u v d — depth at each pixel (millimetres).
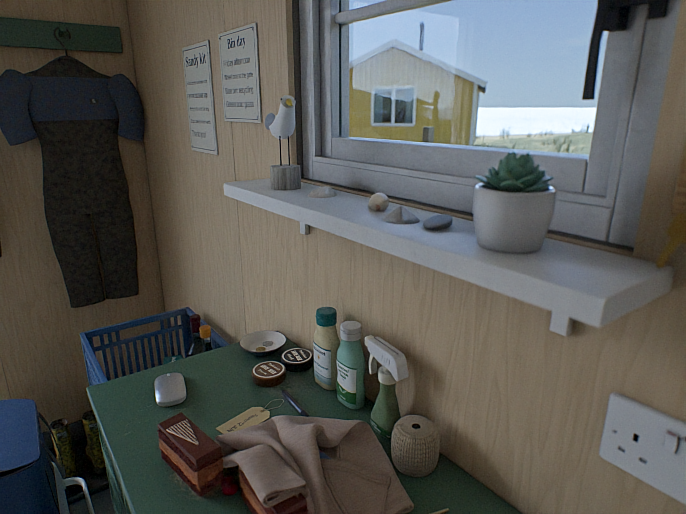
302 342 1130
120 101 1790
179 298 1943
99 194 1833
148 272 2097
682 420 483
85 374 2044
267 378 966
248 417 877
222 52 1189
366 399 933
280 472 638
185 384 985
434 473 744
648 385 503
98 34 1757
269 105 1054
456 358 726
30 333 1881
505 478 689
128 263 1967
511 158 494
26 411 1332
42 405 1972
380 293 850
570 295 407
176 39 1444
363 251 869
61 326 1941
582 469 585
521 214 478
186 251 1749
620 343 519
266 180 1013
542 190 523
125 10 1805
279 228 1121
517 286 448
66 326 1953
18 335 1858
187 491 710
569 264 467
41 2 1651
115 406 913
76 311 1961
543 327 594
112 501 1695
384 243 597
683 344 469
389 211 707
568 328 555
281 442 778
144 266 2080
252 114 1118
